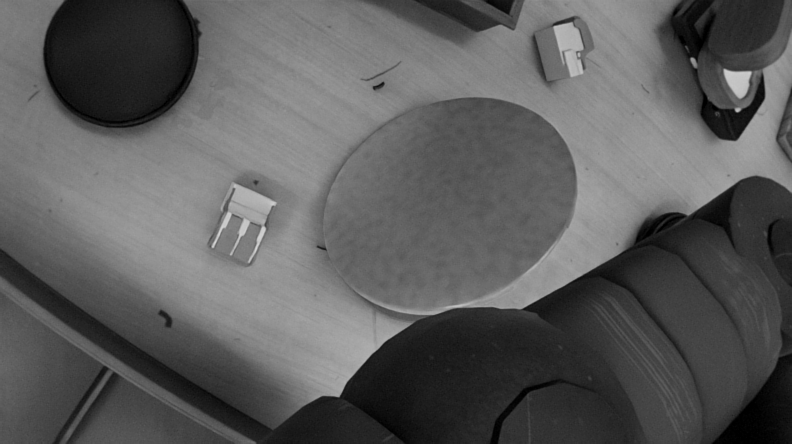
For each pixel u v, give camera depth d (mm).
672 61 378
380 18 296
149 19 225
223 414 280
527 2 327
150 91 232
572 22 314
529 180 238
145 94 232
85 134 252
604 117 361
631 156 375
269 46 278
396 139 287
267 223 272
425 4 301
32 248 250
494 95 328
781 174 454
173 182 272
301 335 309
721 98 346
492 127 266
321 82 291
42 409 258
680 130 390
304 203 298
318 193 300
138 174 265
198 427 292
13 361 250
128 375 240
